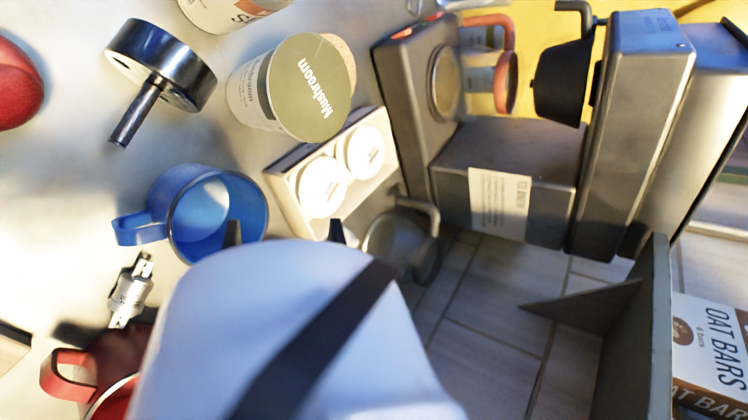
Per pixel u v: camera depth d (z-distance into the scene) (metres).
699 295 0.435
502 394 0.430
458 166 0.485
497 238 0.671
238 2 0.181
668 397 0.212
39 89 0.143
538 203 0.423
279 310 0.059
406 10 0.476
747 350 0.261
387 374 0.054
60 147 0.181
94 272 0.213
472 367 0.476
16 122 0.137
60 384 0.157
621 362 0.314
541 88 0.363
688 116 0.249
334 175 0.360
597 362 0.419
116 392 0.236
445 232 0.707
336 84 0.256
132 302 0.219
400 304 0.080
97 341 0.212
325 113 0.254
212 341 0.052
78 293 0.205
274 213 0.355
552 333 0.476
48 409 0.196
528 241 0.486
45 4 0.156
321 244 0.081
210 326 0.055
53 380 0.156
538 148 0.462
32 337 0.184
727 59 0.220
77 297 0.205
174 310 0.061
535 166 0.430
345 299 0.058
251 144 0.309
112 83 0.198
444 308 0.577
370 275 0.071
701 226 0.502
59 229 0.189
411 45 0.395
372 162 0.417
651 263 0.309
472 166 0.474
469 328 0.530
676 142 0.270
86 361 0.198
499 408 0.416
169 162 0.246
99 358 0.197
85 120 0.189
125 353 0.202
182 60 0.176
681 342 0.289
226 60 0.265
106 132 0.202
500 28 0.563
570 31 0.655
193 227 0.273
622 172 0.317
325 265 0.073
